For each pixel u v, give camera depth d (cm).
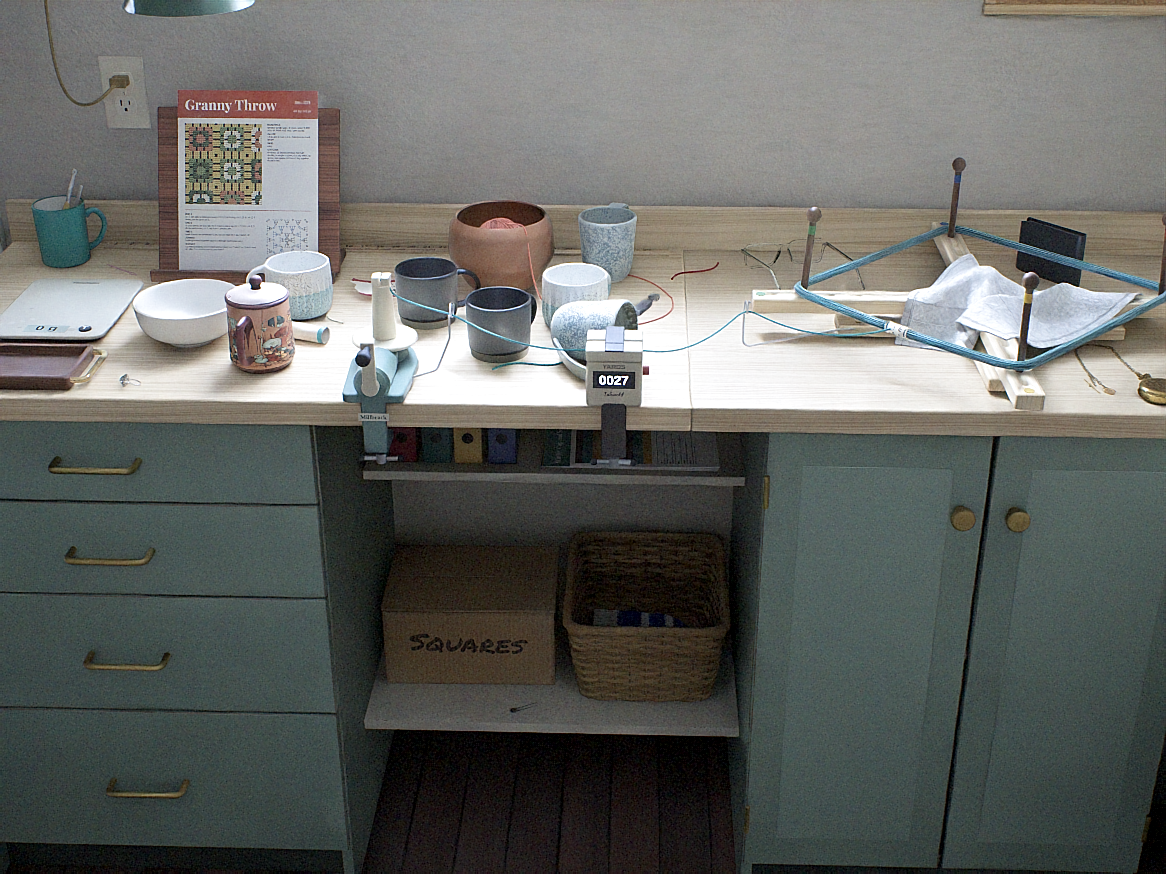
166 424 206.5
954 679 220.6
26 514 213.6
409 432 244.6
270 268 222.2
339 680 228.1
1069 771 227.1
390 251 250.2
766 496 207.5
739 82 242.8
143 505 212.4
